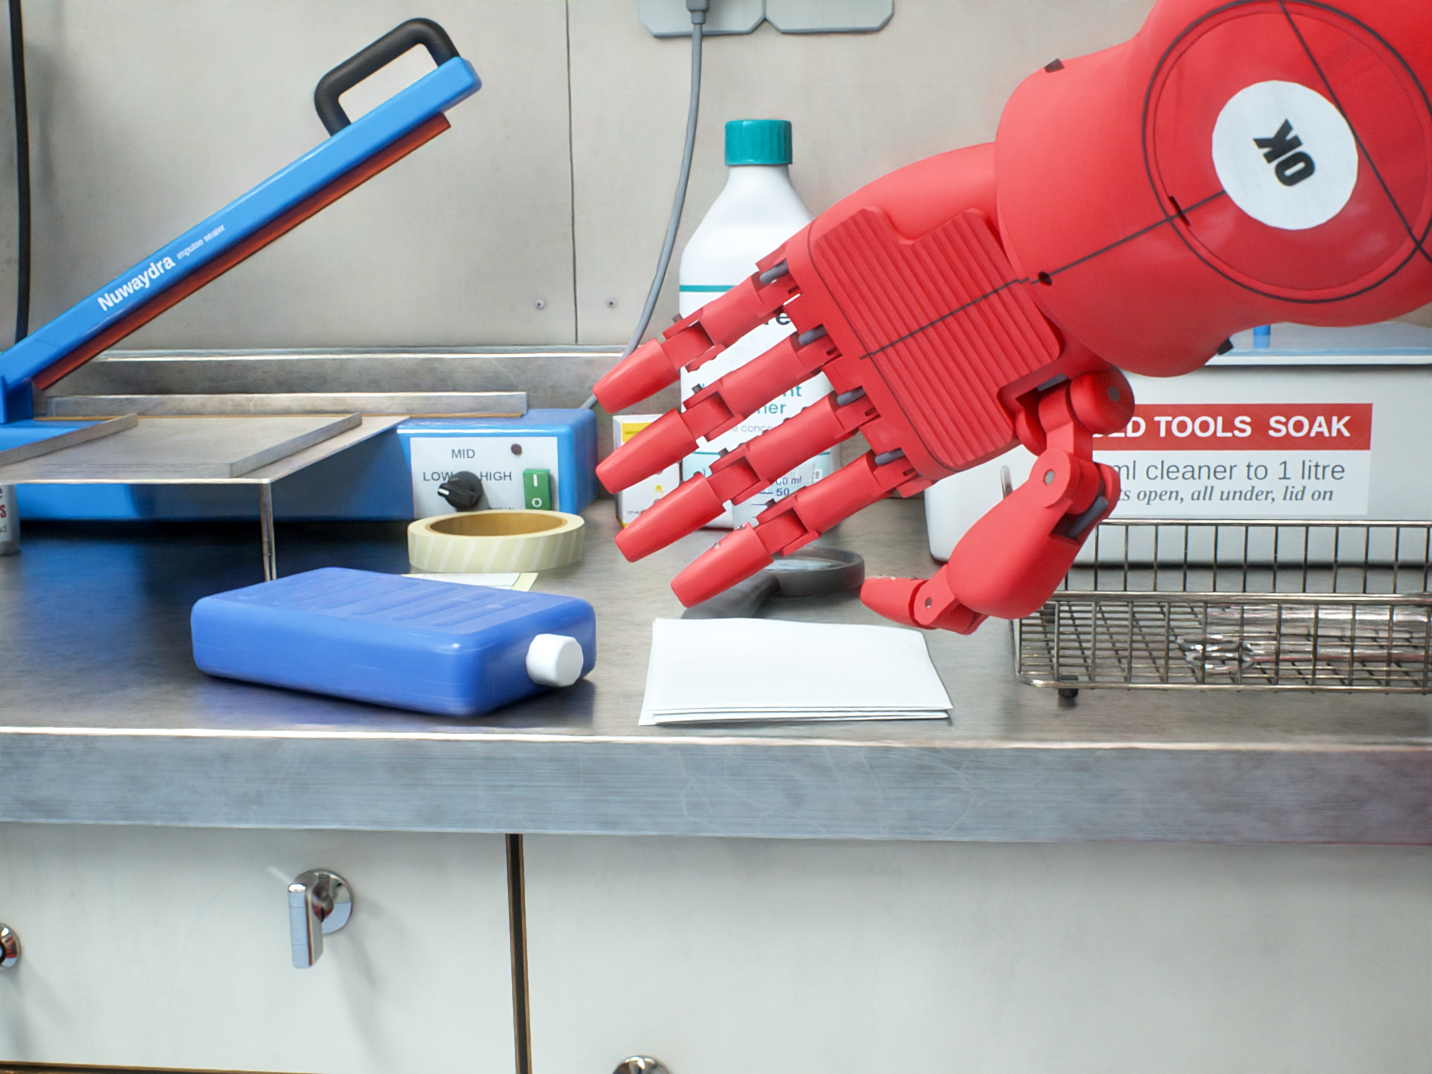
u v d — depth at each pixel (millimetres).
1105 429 437
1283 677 706
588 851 677
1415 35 304
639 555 527
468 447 1089
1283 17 317
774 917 675
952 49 1176
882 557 1014
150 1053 711
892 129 1189
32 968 709
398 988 696
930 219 440
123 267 1256
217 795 657
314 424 1094
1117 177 359
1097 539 861
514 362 1221
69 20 1227
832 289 475
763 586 885
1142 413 954
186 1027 708
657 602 909
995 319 439
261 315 1253
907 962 674
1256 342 978
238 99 1226
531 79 1205
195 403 1161
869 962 675
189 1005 706
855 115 1189
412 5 1203
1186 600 690
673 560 1016
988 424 458
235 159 1234
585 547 1059
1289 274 342
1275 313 351
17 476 896
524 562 989
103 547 1085
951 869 665
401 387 1232
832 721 695
